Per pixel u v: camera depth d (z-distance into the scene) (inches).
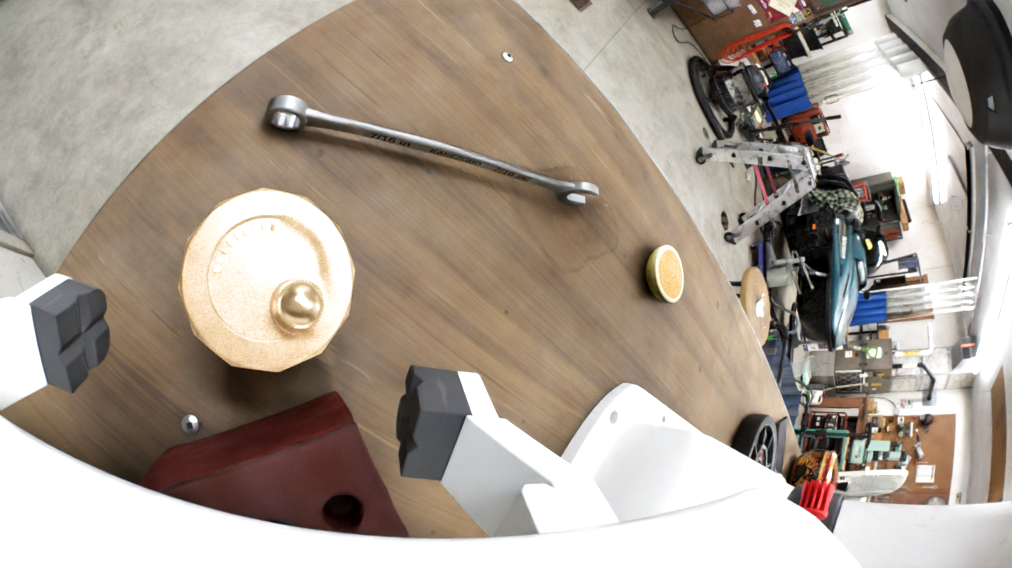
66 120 20.28
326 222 3.50
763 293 51.25
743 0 87.54
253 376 4.76
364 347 5.76
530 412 7.36
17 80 13.71
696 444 6.89
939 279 115.67
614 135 9.98
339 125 5.39
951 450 70.92
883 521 3.87
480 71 7.61
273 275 3.20
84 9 18.50
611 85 71.10
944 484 65.79
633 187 10.12
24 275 15.32
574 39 66.83
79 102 21.13
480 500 2.35
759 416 13.19
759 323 48.89
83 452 2.93
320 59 5.67
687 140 87.79
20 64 13.38
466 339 6.77
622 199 9.74
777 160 71.93
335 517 3.73
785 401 70.39
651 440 7.48
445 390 2.66
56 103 18.93
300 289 2.98
